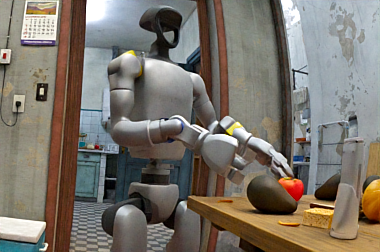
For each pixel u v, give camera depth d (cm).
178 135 69.6
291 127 177.5
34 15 210.2
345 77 208.5
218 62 196.2
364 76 176.2
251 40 193.3
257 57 191.9
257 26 193.4
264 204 45.2
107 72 85.9
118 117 79.8
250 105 190.3
